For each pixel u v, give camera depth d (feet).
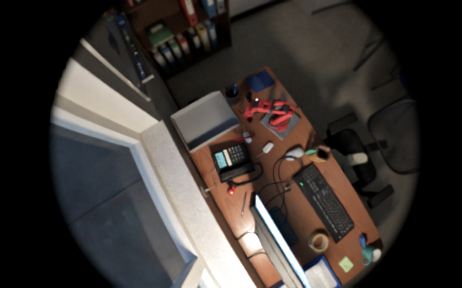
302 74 6.115
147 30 4.816
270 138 3.143
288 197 2.923
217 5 4.618
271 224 2.118
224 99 3.313
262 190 2.965
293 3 6.886
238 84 3.388
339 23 6.593
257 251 2.765
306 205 2.882
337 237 2.681
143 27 4.862
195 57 6.153
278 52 6.343
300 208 2.877
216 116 3.250
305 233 2.789
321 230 2.784
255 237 2.813
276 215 2.829
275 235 1.836
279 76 6.130
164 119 2.998
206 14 4.916
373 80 5.982
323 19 6.649
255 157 3.084
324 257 2.608
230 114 3.247
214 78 6.215
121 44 2.547
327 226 2.726
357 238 2.716
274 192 2.950
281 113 2.367
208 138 3.170
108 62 1.610
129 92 1.975
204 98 3.215
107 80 1.520
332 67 6.139
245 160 2.972
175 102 5.729
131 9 3.432
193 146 3.151
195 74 6.284
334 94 5.913
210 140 3.045
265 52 6.362
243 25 6.680
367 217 2.779
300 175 2.925
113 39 2.200
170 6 4.721
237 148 3.010
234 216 2.897
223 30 6.197
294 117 3.142
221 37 6.296
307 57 6.258
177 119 3.271
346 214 2.756
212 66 6.323
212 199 3.056
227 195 2.971
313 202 2.820
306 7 6.578
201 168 3.084
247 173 2.920
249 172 2.927
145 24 4.809
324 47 6.335
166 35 4.725
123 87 1.859
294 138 3.125
